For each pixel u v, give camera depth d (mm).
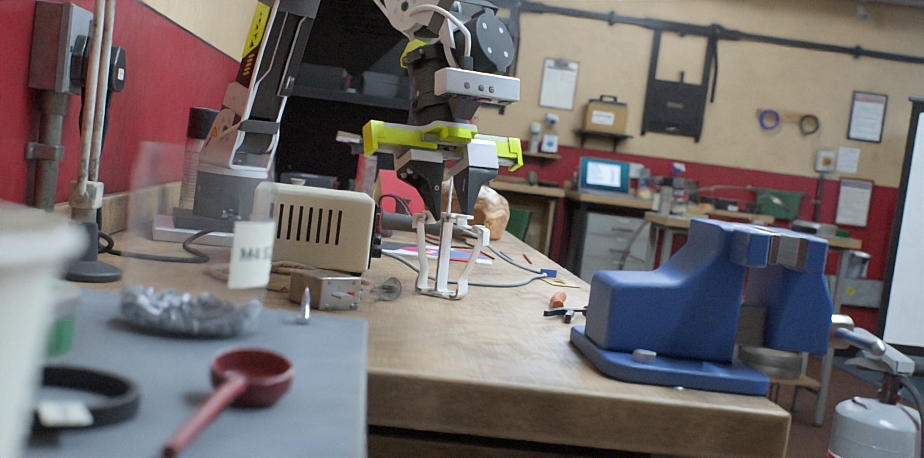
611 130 6410
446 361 751
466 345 825
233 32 2216
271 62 1306
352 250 1155
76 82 975
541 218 6556
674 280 810
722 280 801
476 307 1042
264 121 1334
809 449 4178
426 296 1076
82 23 990
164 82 1567
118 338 512
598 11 6482
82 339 500
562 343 891
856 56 6593
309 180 3044
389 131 1065
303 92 2921
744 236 773
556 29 6471
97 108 931
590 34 6490
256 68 1279
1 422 168
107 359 466
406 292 1087
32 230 196
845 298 6707
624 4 6490
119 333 524
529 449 798
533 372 751
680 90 6530
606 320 801
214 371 412
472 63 1047
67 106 1000
